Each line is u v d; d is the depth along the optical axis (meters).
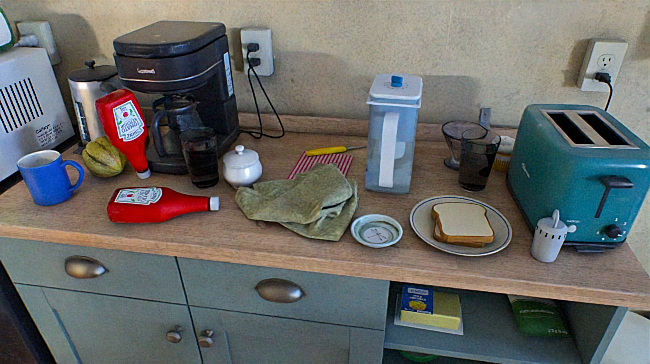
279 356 0.984
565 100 1.097
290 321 0.902
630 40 1.001
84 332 1.062
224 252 0.797
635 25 0.984
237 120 1.157
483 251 0.762
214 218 0.873
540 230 0.734
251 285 0.863
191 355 1.025
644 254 1.295
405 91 0.846
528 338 0.929
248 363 1.018
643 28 0.985
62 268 0.933
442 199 0.897
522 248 0.789
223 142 1.090
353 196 0.880
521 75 1.083
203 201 0.875
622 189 0.711
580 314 0.904
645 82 1.044
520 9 1.006
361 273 0.768
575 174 0.708
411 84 0.881
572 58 1.043
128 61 0.884
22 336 1.091
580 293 0.712
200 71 0.934
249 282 0.859
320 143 1.159
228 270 0.851
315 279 0.825
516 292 0.733
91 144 0.966
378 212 0.888
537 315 0.936
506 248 0.789
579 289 0.708
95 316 1.019
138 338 1.038
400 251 0.784
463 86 1.121
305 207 0.862
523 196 0.857
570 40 1.023
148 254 0.865
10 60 1.010
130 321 1.007
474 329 0.950
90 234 0.833
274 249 0.791
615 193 0.716
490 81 1.103
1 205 0.917
